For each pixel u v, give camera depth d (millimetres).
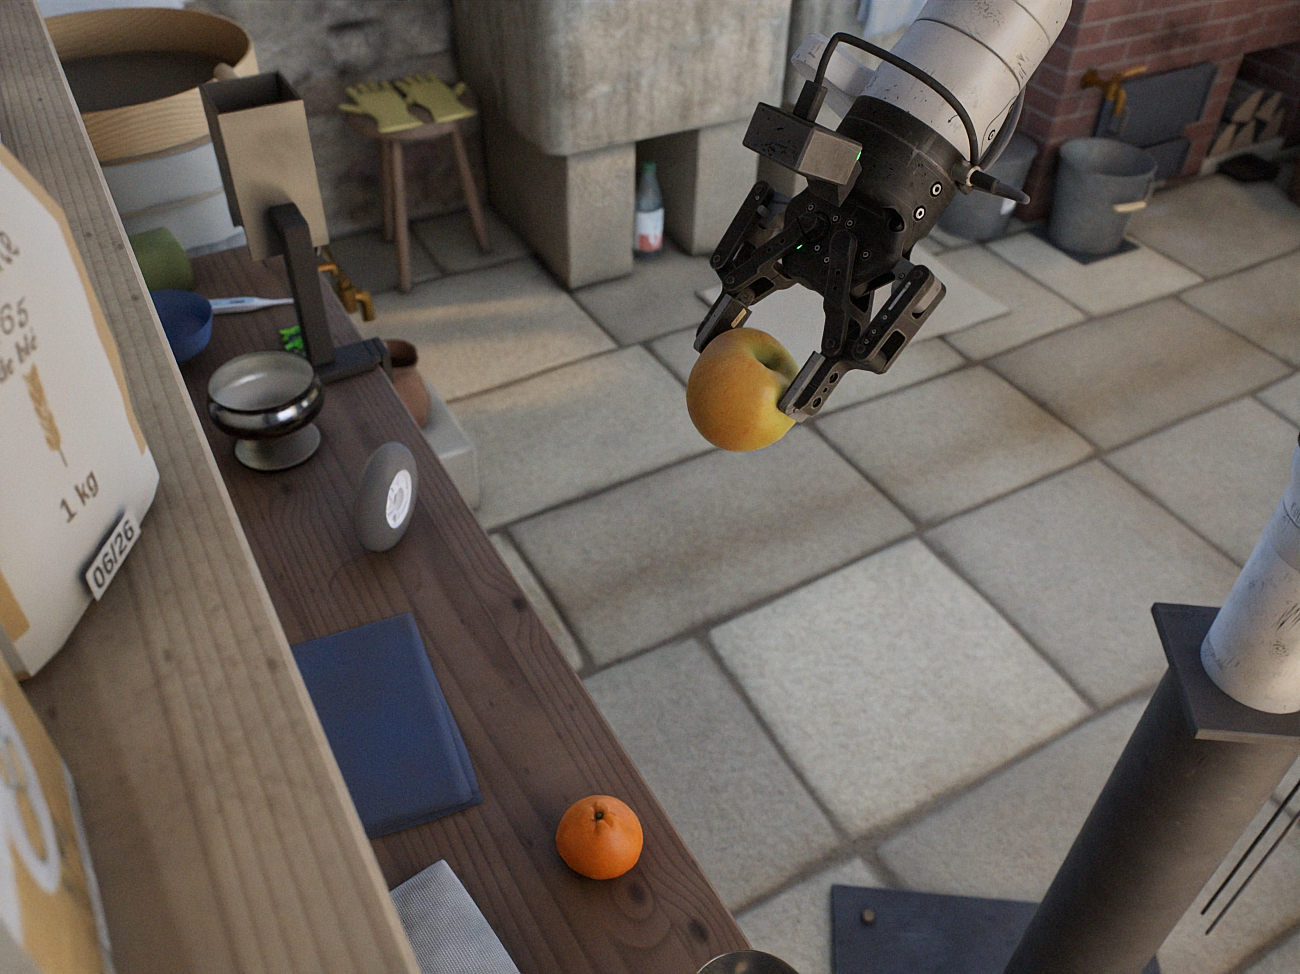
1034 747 1840
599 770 825
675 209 3031
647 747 1816
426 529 1019
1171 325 2840
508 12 2513
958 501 2297
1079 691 1932
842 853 1684
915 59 563
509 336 2727
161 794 326
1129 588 2117
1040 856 1679
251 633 375
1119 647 2003
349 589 959
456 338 2715
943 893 1629
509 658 905
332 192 3023
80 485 363
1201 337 2801
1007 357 2706
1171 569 2160
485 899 745
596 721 859
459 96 2733
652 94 2612
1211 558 2185
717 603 2064
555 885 754
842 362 583
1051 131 3049
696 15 2542
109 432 382
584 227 2784
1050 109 3022
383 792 799
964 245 3148
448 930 701
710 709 1878
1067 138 3098
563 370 2623
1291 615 794
